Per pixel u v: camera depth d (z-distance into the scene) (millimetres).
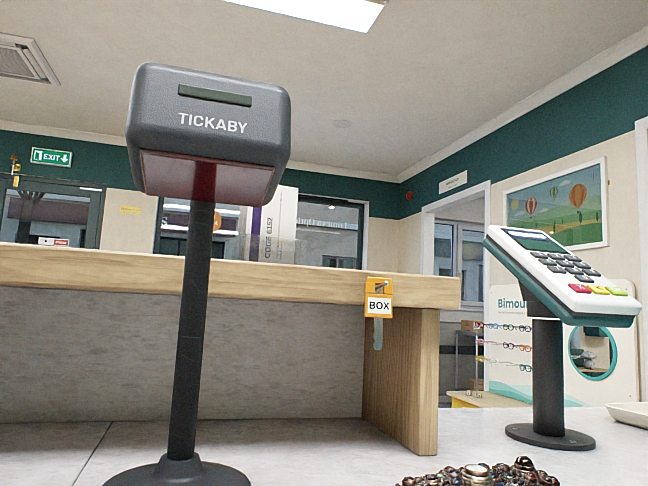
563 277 475
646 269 2503
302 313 556
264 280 379
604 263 2775
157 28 2835
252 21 2715
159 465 290
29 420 465
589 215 2908
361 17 2575
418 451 422
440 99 3580
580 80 3060
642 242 2539
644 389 2467
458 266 5876
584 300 438
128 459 374
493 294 3707
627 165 2684
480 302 5905
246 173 209
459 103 3631
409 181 5457
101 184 4768
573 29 2634
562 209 3127
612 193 2764
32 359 471
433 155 4812
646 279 2498
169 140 192
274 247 479
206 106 200
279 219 485
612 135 2800
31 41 3017
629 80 2720
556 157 3227
